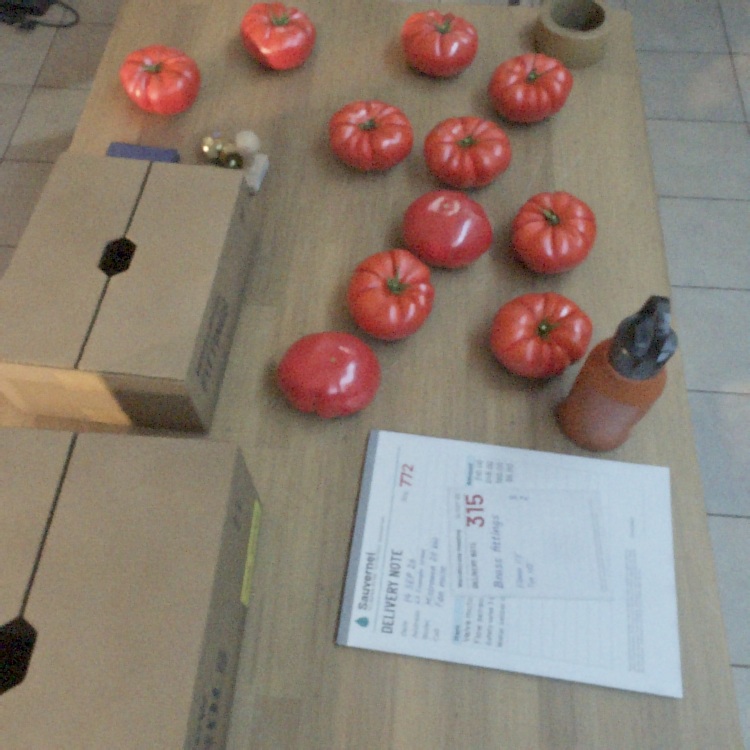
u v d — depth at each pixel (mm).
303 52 983
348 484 727
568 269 818
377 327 762
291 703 631
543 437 752
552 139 959
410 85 1009
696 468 735
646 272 854
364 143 878
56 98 2183
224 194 760
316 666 645
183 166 779
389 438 743
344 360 724
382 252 796
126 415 734
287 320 822
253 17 984
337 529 705
